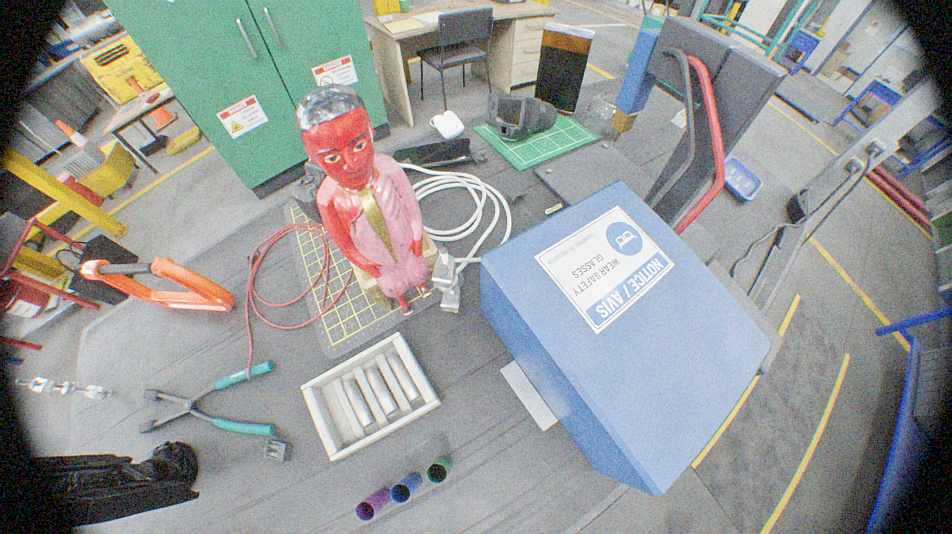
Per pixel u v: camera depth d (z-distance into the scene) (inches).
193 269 17.29
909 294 52.39
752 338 9.17
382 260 11.51
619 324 9.71
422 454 12.35
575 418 10.40
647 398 8.35
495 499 11.28
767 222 20.04
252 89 45.90
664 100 29.62
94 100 126.49
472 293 16.72
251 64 42.17
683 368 8.78
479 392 13.97
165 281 16.68
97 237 47.08
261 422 12.49
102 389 11.22
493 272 10.85
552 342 9.44
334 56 51.57
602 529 33.85
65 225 63.68
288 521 10.04
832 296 53.17
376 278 12.17
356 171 8.26
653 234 11.71
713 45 8.71
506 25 72.06
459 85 95.48
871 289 53.87
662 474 7.05
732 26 227.87
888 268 57.90
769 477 34.37
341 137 7.10
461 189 20.75
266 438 12.08
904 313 49.07
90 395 10.42
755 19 101.57
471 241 18.50
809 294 53.74
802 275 56.74
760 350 8.89
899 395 37.80
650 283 10.50
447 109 86.69
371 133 8.26
